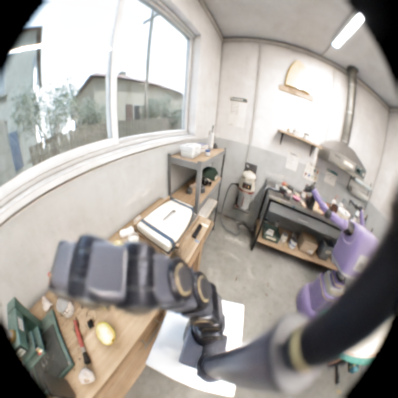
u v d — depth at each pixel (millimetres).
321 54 709
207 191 1443
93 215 578
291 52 992
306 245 1482
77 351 185
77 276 73
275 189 1506
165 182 1189
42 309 202
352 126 823
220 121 1981
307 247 1478
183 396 475
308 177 1528
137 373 483
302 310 941
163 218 813
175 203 962
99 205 608
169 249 655
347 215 942
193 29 852
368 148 699
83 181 486
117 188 711
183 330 422
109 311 379
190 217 877
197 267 1141
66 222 420
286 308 1086
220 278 1499
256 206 2186
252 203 2208
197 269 1155
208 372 160
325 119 1096
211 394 496
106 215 667
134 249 120
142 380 526
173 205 938
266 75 1347
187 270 165
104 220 658
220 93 1796
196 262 1118
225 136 2037
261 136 1745
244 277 1508
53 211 345
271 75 1310
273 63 1214
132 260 112
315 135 1275
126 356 269
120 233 721
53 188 335
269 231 1873
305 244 1489
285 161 1673
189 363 224
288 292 1254
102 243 104
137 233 770
